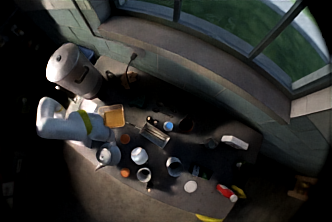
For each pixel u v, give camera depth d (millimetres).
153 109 827
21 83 1829
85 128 445
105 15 568
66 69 442
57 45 1445
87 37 802
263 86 469
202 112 815
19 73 1912
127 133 801
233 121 791
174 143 777
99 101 858
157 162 753
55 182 1362
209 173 711
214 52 513
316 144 355
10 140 950
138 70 901
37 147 1394
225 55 509
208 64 499
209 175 695
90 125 473
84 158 1462
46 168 1414
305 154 542
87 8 468
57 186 1346
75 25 682
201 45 523
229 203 647
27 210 1143
